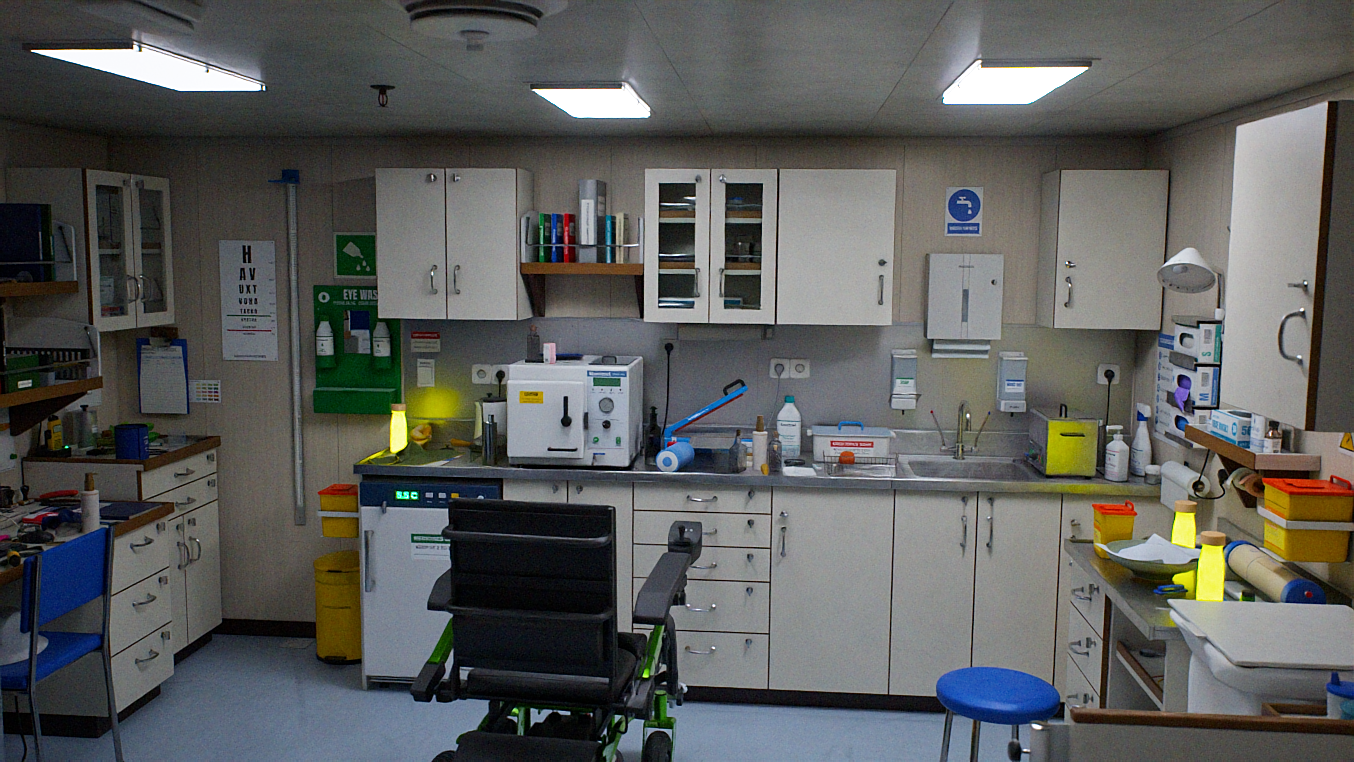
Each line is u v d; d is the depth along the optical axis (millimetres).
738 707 4459
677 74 3114
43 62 3002
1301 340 2391
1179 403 3914
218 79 3163
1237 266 2735
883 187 4440
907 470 4477
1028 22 2365
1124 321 4410
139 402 5121
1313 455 3095
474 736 3125
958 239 4747
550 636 3008
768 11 2279
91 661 4094
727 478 4319
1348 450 2942
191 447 4804
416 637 4511
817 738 4182
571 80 3237
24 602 3422
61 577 3573
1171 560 3340
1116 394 4753
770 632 4397
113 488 4485
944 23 2383
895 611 4342
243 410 5120
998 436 4797
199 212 5039
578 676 3182
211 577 5042
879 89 3361
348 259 4996
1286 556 2927
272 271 5032
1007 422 4807
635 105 3650
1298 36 2489
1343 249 2320
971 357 4747
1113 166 4658
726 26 2436
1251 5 2185
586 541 2923
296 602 5197
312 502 5137
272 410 5107
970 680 3335
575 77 3180
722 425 4913
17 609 3673
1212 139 3927
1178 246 4244
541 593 3086
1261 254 2599
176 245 5065
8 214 4188
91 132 4864
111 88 3489
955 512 4280
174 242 5065
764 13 2299
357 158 4947
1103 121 4122
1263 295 2584
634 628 4452
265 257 5028
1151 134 4555
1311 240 2354
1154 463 4467
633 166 4840
